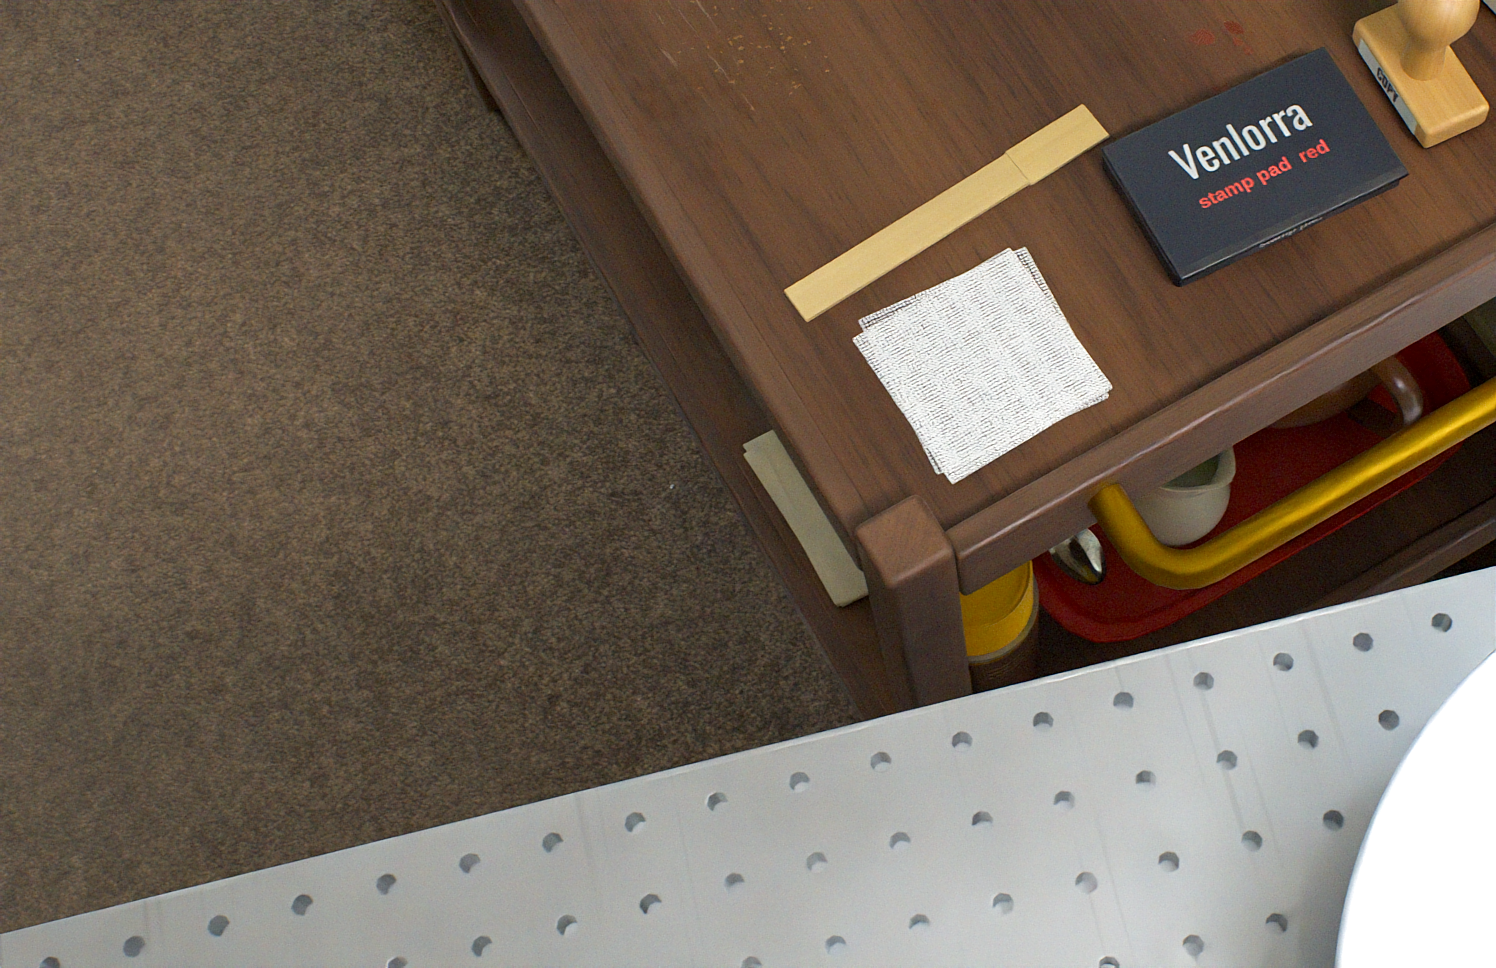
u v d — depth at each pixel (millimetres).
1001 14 947
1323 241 898
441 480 1504
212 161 1611
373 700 1444
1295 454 1299
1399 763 593
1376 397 1312
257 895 654
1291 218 886
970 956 638
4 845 1416
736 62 943
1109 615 1265
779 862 651
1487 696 600
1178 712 665
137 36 1656
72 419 1533
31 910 1398
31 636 1471
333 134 1616
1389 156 895
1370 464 857
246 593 1477
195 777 1428
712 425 1325
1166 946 637
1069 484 848
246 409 1531
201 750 1435
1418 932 581
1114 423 870
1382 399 1311
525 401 1525
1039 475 863
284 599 1474
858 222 910
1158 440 853
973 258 901
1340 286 890
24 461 1522
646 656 1448
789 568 1287
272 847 1408
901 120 928
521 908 649
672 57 945
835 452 870
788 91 936
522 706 1438
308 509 1499
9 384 1546
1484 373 1306
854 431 873
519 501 1495
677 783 662
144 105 1632
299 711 1443
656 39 949
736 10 953
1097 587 1272
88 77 1644
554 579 1472
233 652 1461
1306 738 669
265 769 1429
